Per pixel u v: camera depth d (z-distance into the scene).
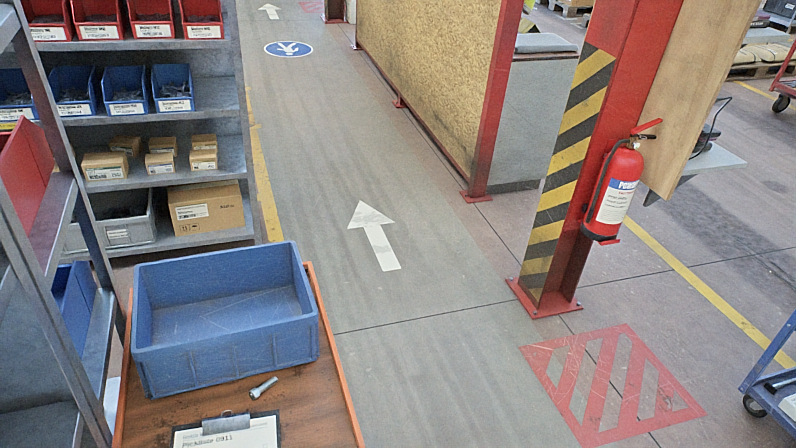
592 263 2.953
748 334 2.595
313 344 1.301
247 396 1.242
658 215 3.401
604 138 2.069
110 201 2.717
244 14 6.296
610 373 2.335
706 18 1.748
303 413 1.216
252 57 5.169
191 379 1.222
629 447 2.053
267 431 1.170
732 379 2.363
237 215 2.730
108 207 2.733
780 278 2.969
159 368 1.169
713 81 1.752
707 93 1.778
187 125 2.702
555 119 3.254
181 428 1.163
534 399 2.195
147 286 1.367
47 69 2.367
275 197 3.252
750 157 4.168
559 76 3.077
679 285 2.855
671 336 2.546
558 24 6.957
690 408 2.220
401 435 2.019
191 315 1.415
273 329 1.210
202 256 1.373
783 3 7.354
